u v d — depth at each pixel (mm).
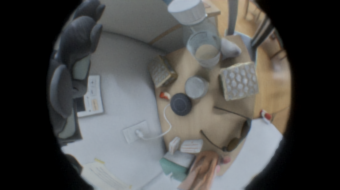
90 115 115
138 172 171
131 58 267
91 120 114
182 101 255
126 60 247
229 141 152
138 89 291
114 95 202
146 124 290
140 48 308
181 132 281
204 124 219
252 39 230
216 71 185
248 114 118
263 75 332
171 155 263
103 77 169
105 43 158
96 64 143
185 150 205
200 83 129
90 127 103
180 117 278
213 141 194
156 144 321
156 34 271
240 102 141
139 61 303
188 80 142
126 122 223
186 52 237
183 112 256
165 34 281
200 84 129
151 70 270
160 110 343
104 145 122
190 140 249
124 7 80
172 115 302
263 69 315
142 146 251
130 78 262
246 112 124
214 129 195
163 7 123
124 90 237
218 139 182
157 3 102
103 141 125
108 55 179
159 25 214
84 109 93
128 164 159
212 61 110
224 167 129
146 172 203
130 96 256
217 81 186
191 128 251
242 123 130
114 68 205
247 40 305
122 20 131
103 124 148
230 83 121
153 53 385
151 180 193
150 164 247
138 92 289
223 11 443
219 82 183
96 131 118
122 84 232
